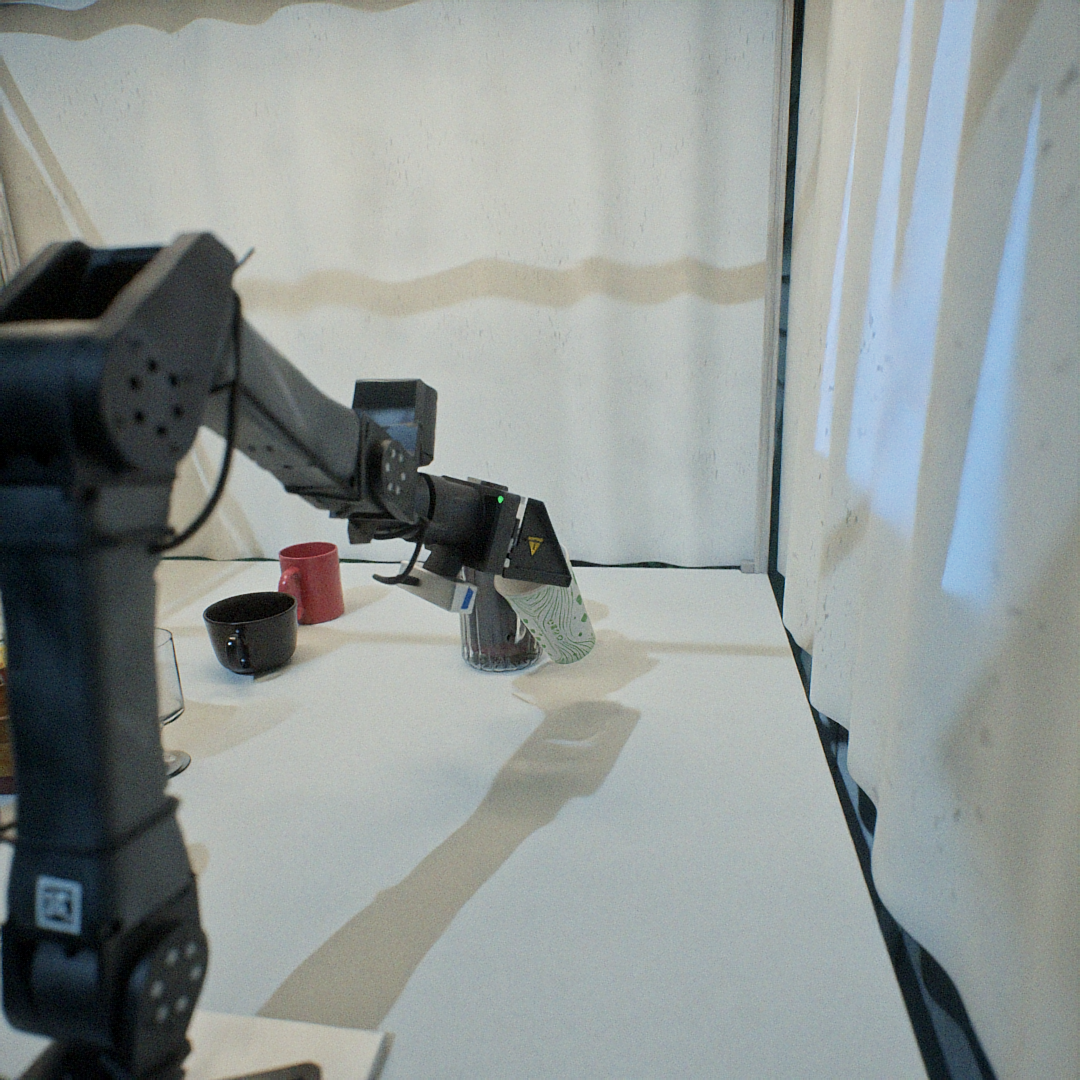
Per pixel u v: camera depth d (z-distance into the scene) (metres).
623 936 0.547
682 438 1.247
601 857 0.625
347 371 1.300
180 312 0.348
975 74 0.409
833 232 0.827
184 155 1.259
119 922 0.353
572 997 0.500
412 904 0.583
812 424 0.906
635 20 1.100
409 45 1.158
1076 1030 0.324
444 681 0.931
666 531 1.308
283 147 1.226
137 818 0.356
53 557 0.324
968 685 0.456
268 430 0.460
